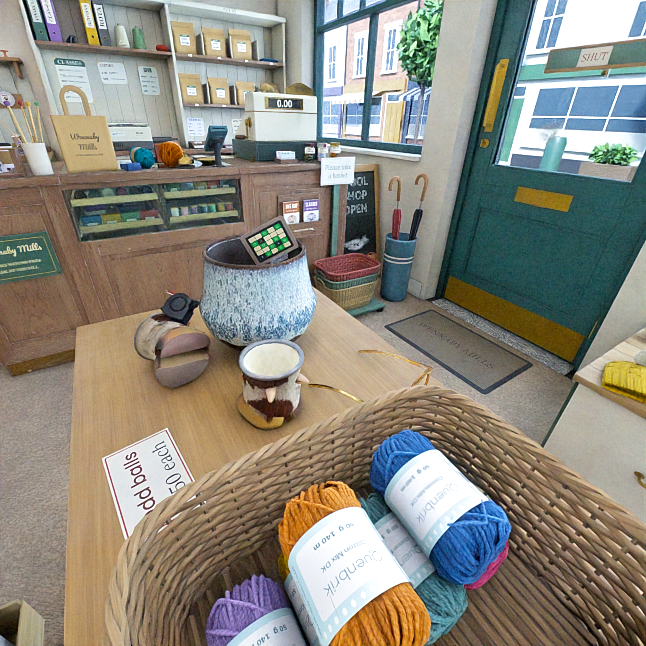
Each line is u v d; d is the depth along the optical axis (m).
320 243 2.208
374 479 0.311
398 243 2.208
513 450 0.327
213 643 0.237
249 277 0.509
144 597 0.237
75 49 2.494
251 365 0.471
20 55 2.448
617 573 0.264
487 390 1.636
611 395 0.986
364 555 0.214
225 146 3.107
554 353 1.879
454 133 1.924
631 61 1.316
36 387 1.583
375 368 0.606
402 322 2.177
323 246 2.231
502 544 0.245
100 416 0.493
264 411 0.457
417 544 0.285
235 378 0.574
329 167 1.950
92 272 1.594
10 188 1.307
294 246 0.616
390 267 2.316
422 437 0.316
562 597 0.303
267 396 0.428
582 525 0.282
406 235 2.363
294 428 0.483
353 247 2.597
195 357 0.566
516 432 0.324
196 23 2.886
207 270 0.537
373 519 0.305
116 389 0.543
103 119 1.452
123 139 2.676
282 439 0.310
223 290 0.526
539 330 1.921
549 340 1.885
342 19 2.635
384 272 2.379
